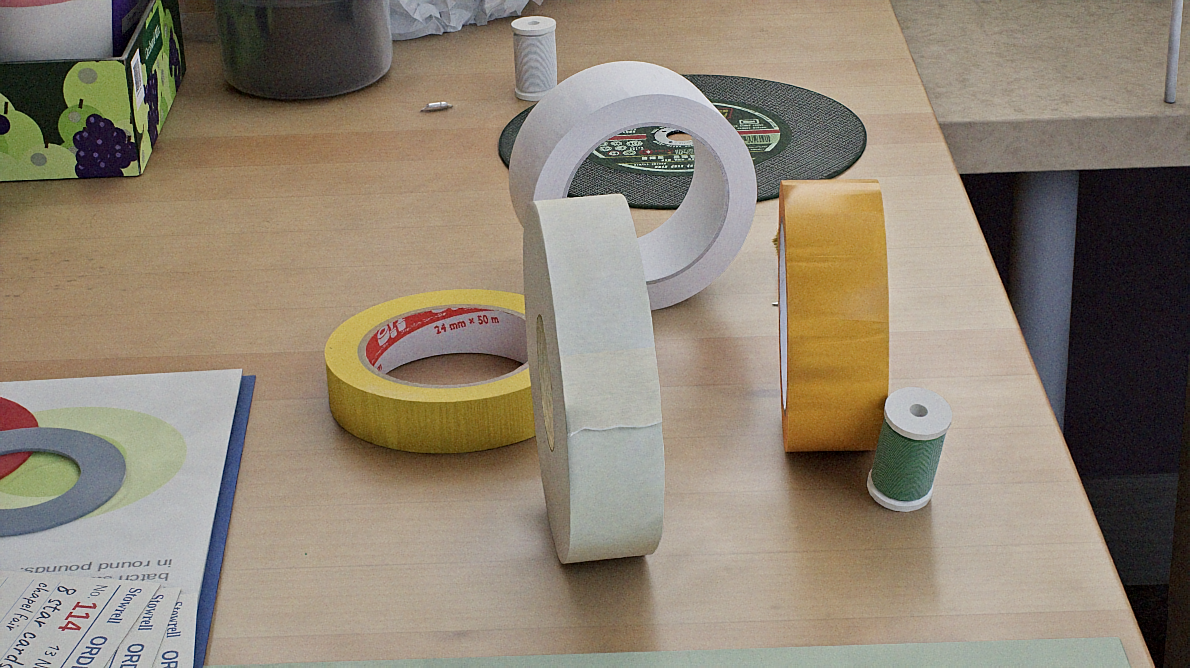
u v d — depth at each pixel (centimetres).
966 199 116.9
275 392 100.0
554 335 79.4
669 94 101.8
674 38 141.9
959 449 93.1
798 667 78.9
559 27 144.7
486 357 102.4
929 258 110.4
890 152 123.2
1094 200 204.5
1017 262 142.6
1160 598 219.2
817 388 87.6
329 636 82.3
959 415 95.8
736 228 105.5
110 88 121.7
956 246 111.6
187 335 105.6
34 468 92.9
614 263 79.9
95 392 99.1
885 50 138.4
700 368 100.6
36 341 105.6
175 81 135.6
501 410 94.0
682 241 107.5
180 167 125.0
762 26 143.4
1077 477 90.8
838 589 83.9
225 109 133.2
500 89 134.6
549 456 86.2
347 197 120.2
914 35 146.4
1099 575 84.1
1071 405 213.6
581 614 83.0
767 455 93.2
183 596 83.3
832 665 78.9
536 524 88.9
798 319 86.8
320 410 98.3
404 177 122.4
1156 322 209.9
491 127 128.9
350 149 126.5
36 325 107.2
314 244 114.7
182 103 134.4
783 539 87.2
